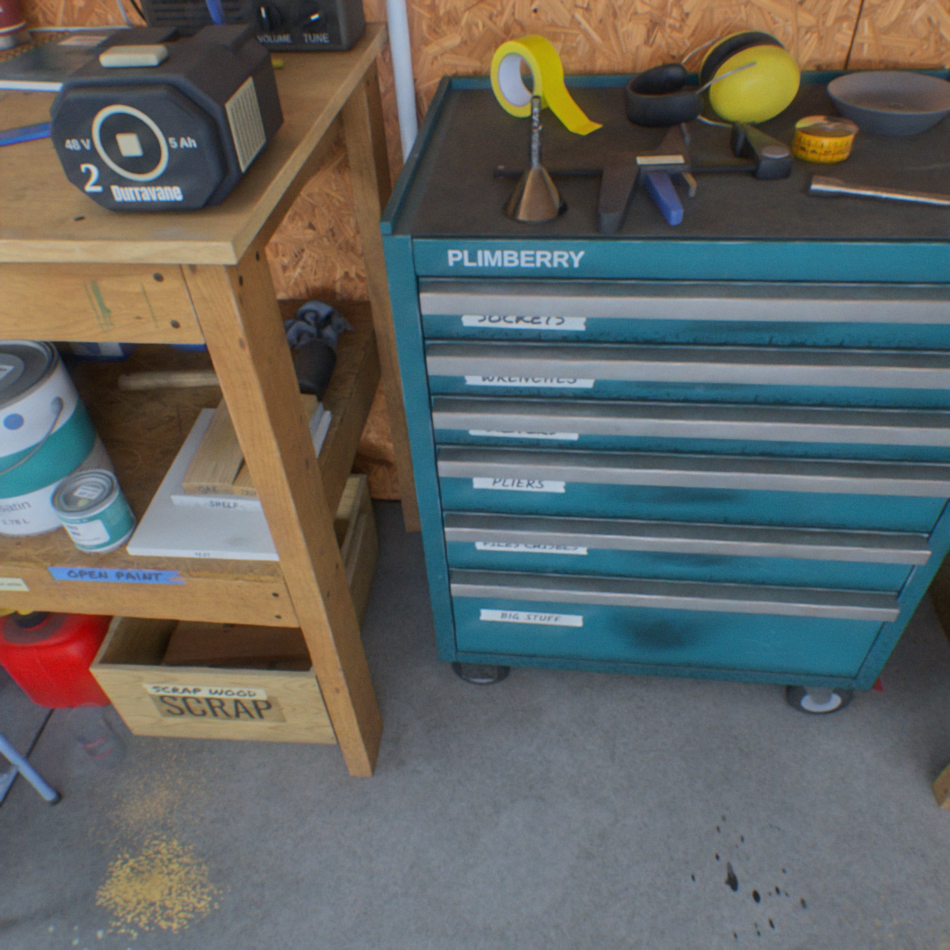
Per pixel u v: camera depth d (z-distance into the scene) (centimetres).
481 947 106.2
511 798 121.0
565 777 123.0
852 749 124.2
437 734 129.4
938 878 109.8
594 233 73.4
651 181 76.8
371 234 117.2
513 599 111.5
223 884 113.7
